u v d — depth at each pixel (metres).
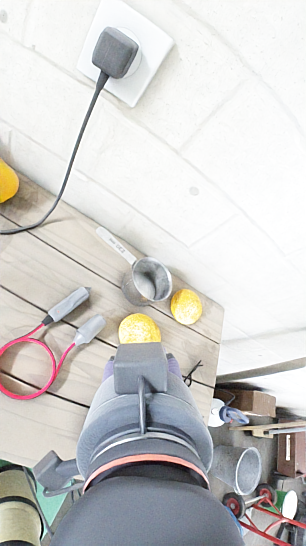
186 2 0.124
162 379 0.111
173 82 0.186
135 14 0.134
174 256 0.415
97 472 0.073
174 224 0.350
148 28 0.142
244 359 0.782
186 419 0.099
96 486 0.062
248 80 0.165
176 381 0.138
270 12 0.114
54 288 0.301
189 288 0.462
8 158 0.321
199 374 0.388
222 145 0.227
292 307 0.433
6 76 0.206
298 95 0.159
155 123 0.228
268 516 1.166
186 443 0.091
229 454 1.056
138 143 0.254
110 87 0.195
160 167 0.274
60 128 0.259
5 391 0.206
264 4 0.110
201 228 0.340
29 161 0.318
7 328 0.244
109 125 0.242
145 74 0.177
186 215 0.328
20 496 0.387
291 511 1.064
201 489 0.066
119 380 0.109
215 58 0.157
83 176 0.319
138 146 0.257
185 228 0.350
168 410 0.100
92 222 0.385
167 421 0.099
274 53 0.138
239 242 0.339
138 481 0.064
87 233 0.370
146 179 0.296
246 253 0.353
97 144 0.268
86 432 0.097
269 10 0.113
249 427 1.191
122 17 0.137
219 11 0.124
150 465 0.073
